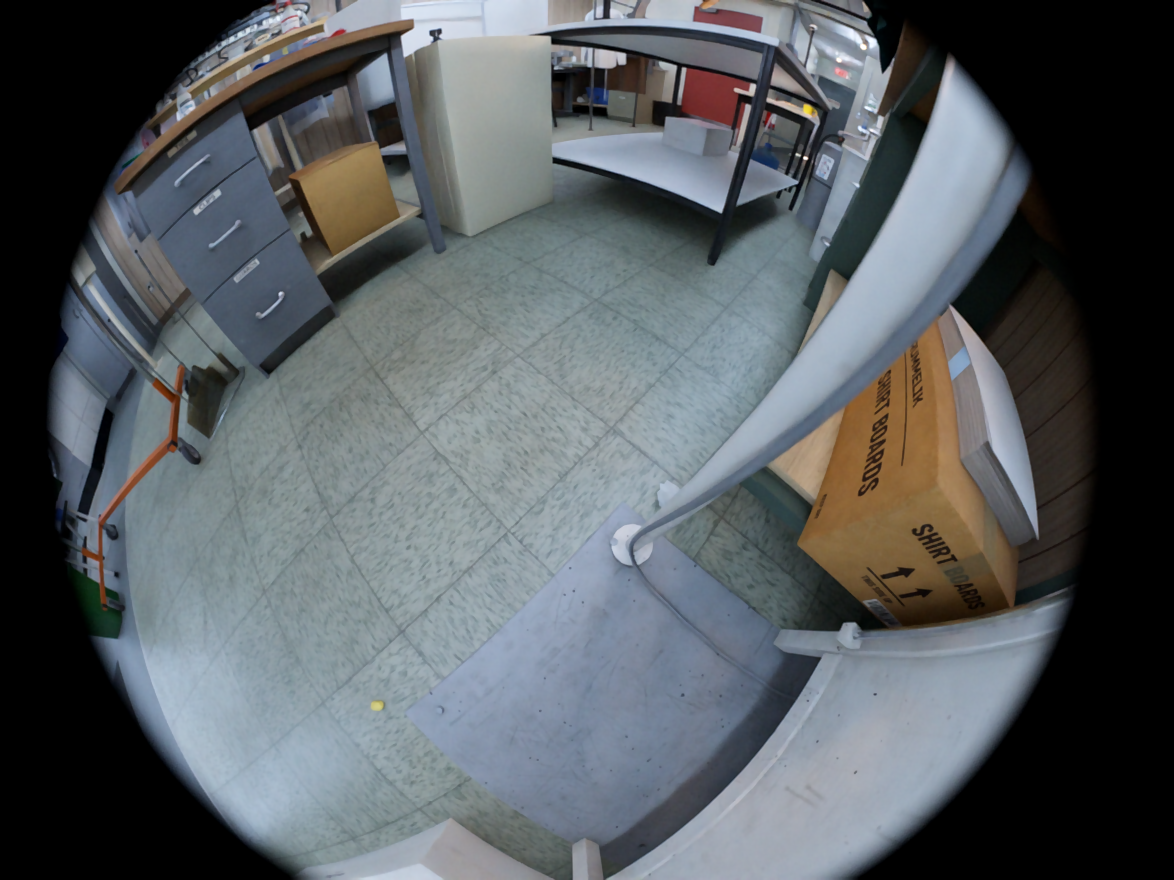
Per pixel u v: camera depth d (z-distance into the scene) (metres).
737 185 0.734
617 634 0.486
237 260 0.458
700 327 0.856
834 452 0.436
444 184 0.936
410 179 1.656
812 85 0.509
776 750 0.228
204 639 0.333
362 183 0.663
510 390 0.735
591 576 0.538
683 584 0.528
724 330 0.856
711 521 0.592
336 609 0.474
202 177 0.214
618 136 1.412
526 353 0.790
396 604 0.497
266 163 0.863
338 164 0.554
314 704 0.353
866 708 0.169
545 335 0.822
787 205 1.598
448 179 0.904
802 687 0.399
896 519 0.212
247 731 0.239
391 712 0.384
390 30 0.270
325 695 0.371
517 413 0.705
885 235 0.058
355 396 0.726
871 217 0.551
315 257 0.776
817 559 0.353
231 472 0.595
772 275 1.044
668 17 1.570
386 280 0.978
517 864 0.199
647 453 0.663
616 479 0.635
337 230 0.709
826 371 0.104
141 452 0.574
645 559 0.547
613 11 1.142
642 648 0.472
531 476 0.635
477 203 1.002
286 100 0.383
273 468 0.614
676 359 0.791
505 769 0.345
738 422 0.704
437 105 0.626
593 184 1.417
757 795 0.176
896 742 0.090
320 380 0.754
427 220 0.917
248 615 0.417
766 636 0.466
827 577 0.517
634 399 0.728
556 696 0.428
